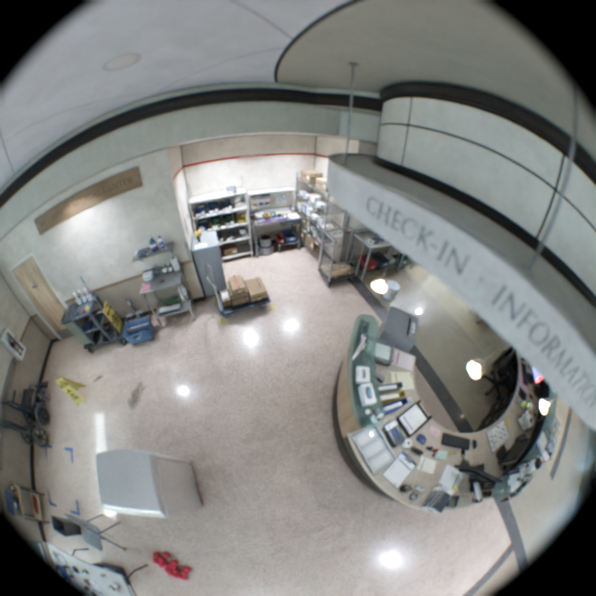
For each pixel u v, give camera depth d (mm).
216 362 2915
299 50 574
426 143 913
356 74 848
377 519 1307
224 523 1300
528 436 985
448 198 889
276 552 1058
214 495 1559
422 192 844
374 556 897
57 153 716
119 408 2135
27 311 1894
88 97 391
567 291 328
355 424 1565
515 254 457
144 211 2337
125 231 2371
